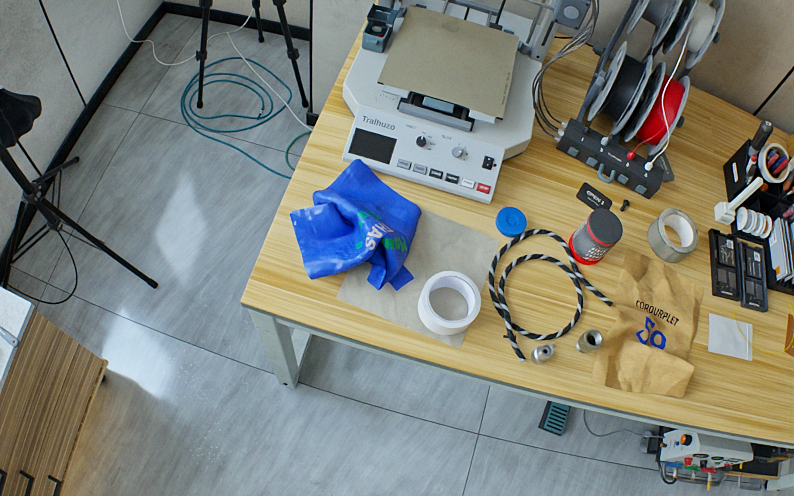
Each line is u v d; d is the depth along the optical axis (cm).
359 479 150.4
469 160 105.1
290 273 96.5
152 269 170.7
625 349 96.4
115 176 183.9
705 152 122.1
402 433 158.0
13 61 137.0
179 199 183.0
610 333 95.0
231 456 148.6
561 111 120.6
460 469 154.8
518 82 113.4
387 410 160.6
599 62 125.7
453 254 101.6
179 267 172.3
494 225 105.4
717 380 96.0
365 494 148.6
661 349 93.8
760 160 109.0
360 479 150.5
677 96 102.2
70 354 120.3
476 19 120.4
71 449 127.3
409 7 115.7
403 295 97.1
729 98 134.2
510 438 160.4
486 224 105.3
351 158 105.2
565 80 125.4
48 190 178.1
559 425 159.6
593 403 91.9
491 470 155.5
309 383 161.5
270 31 220.8
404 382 165.0
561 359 95.0
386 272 94.8
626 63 104.5
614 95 105.6
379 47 110.8
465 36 113.4
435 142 105.3
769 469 149.4
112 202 179.3
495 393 166.4
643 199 112.8
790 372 98.3
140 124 194.8
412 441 157.2
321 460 151.7
